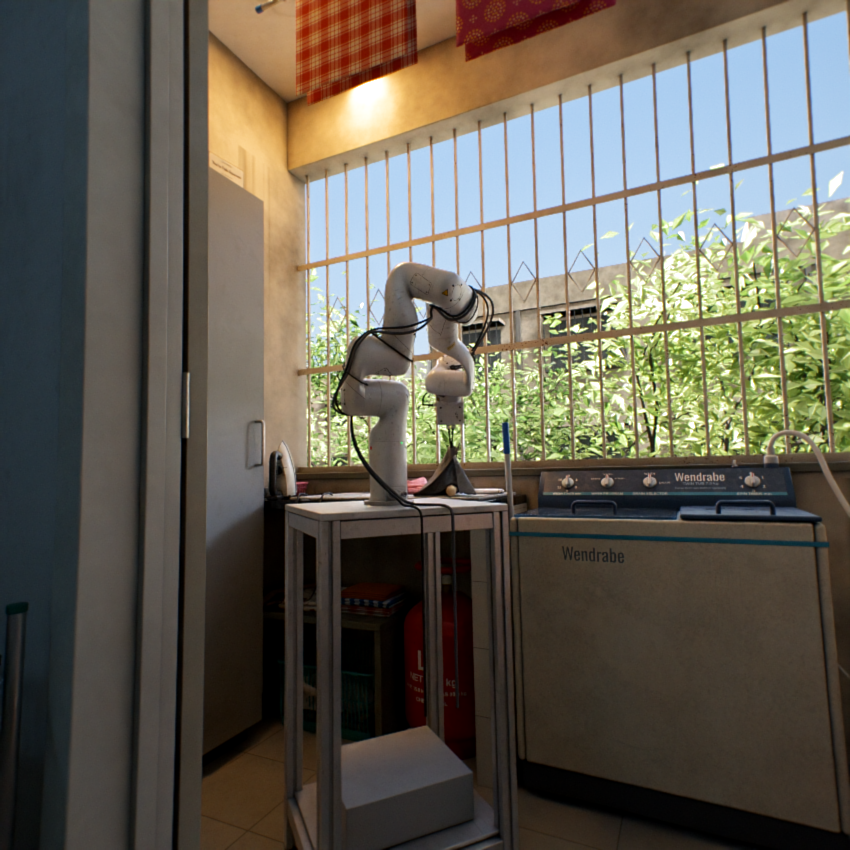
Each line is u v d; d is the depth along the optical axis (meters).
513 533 1.611
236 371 1.892
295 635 1.386
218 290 1.837
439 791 1.202
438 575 1.559
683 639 1.403
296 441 2.620
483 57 2.241
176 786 0.789
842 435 3.695
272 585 2.421
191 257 0.846
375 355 1.248
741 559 1.358
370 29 1.603
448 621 1.783
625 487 1.845
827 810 1.261
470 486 1.779
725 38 1.921
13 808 0.647
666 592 1.426
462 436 2.266
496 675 1.208
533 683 1.562
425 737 1.404
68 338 0.700
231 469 1.848
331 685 1.054
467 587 2.165
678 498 1.755
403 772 1.244
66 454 0.688
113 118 0.741
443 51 2.324
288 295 2.623
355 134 2.500
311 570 2.500
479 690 1.635
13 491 0.756
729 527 1.373
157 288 0.773
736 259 1.867
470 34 1.454
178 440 0.805
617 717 1.461
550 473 1.998
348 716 1.910
